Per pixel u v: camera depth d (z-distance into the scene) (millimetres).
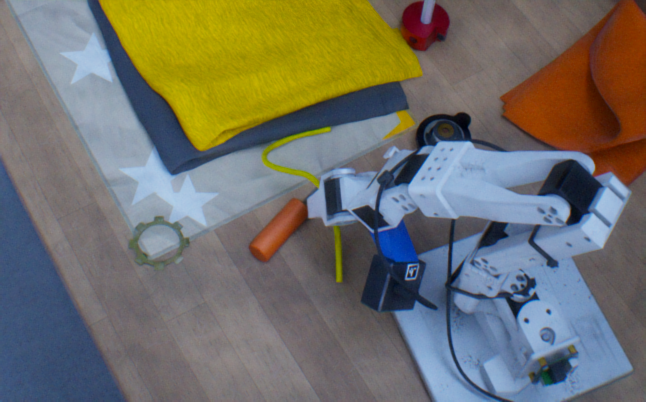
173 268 954
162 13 1093
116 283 942
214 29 1100
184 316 926
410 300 859
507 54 1114
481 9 1150
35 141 1030
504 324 894
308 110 1049
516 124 1052
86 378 1772
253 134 1022
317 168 1022
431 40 1111
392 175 837
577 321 919
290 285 948
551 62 1100
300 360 904
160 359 900
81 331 1825
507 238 792
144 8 1089
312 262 962
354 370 900
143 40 1080
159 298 935
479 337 909
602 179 736
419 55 1110
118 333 913
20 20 1119
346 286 949
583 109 1055
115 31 1092
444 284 939
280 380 893
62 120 1046
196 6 1107
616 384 896
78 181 1005
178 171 1010
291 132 1031
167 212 988
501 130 1056
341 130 1050
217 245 970
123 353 902
